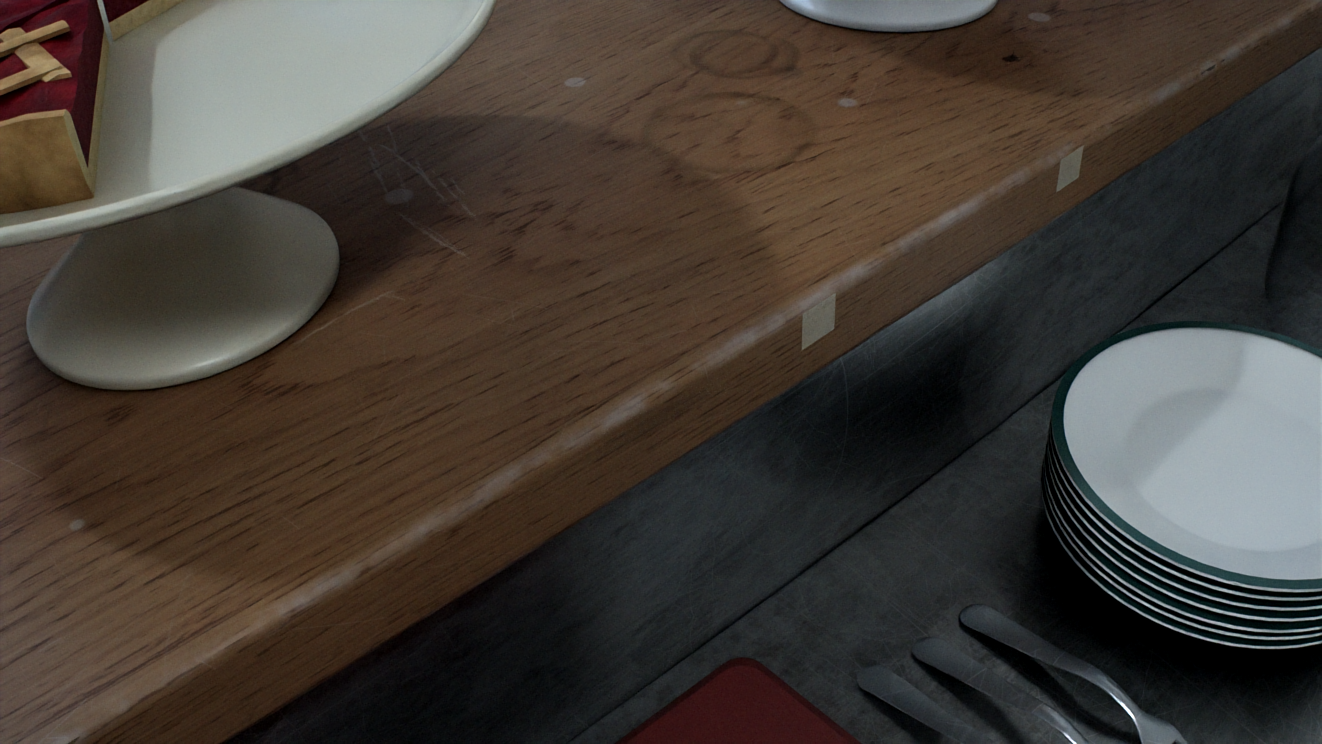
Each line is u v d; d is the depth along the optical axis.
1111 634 0.568
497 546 0.412
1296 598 0.510
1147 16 0.671
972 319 0.608
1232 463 0.588
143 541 0.382
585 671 0.519
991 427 0.680
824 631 0.578
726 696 0.460
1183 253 0.765
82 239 0.463
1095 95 0.596
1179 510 0.566
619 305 0.471
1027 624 0.576
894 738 0.530
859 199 0.524
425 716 0.460
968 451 0.668
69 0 0.398
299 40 0.412
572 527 0.468
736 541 0.552
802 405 0.538
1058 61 0.626
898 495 0.640
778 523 0.570
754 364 0.464
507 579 0.456
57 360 0.444
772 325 0.463
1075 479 0.562
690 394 0.445
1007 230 0.549
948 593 0.592
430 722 0.464
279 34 0.417
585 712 0.534
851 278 0.484
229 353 0.445
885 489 0.627
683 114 0.587
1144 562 0.538
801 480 0.566
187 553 0.378
